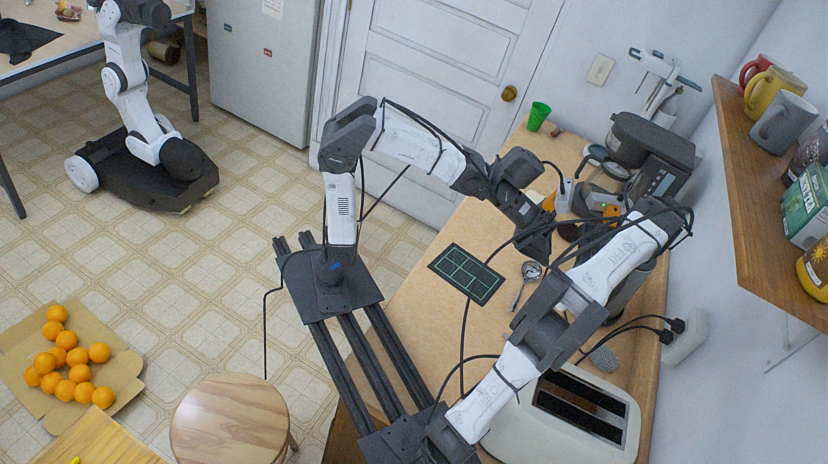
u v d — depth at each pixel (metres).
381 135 0.763
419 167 0.822
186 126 2.820
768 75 0.820
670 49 1.611
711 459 0.670
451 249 1.279
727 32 1.490
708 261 1.057
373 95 2.346
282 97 2.669
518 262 1.309
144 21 1.714
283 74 2.567
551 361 0.604
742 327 0.779
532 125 1.847
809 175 0.594
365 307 1.067
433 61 2.085
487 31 1.899
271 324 2.008
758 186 0.668
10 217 2.046
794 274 0.522
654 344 1.075
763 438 0.582
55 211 2.138
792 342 0.620
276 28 2.408
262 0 2.344
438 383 0.987
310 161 2.782
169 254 2.133
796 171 0.672
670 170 1.282
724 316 0.861
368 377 0.947
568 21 1.726
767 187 0.674
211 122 2.904
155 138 2.211
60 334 1.660
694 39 1.554
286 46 2.446
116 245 2.094
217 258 2.184
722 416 0.703
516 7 1.786
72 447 0.837
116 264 2.023
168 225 2.251
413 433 0.850
